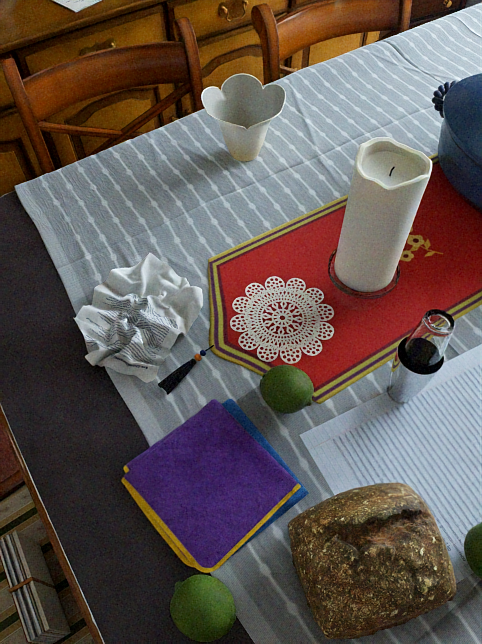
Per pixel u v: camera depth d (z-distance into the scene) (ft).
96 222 2.975
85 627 2.696
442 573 1.764
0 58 4.129
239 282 2.721
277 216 2.985
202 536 1.986
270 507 2.050
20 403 2.360
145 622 1.873
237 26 5.188
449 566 1.799
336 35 4.187
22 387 2.405
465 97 2.848
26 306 2.659
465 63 3.853
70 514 2.088
